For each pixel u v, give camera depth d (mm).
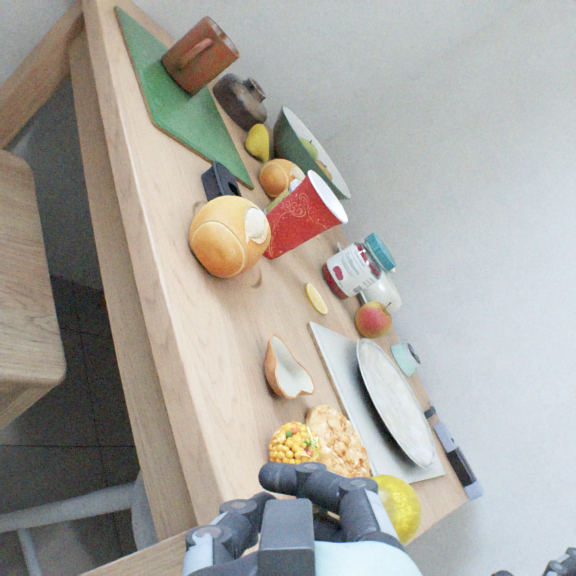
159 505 368
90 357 1261
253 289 517
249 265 449
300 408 451
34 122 904
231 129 823
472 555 822
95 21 598
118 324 453
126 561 345
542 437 821
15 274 624
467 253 991
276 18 916
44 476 951
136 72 582
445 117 1106
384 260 734
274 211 587
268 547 110
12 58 781
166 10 822
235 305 461
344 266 749
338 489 204
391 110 1191
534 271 910
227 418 346
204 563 175
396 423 627
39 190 1048
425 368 970
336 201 620
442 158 1081
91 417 1149
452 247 1012
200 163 600
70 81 864
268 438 376
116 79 526
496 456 853
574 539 745
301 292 642
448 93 1119
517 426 849
